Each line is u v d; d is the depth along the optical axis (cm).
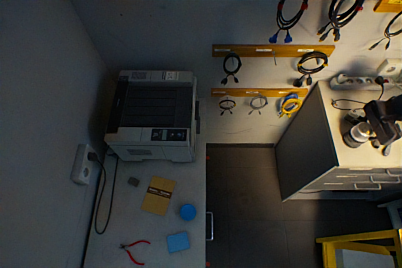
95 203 106.9
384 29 97.0
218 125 172.8
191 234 96.2
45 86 73.5
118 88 100.6
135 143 91.0
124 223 98.2
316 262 167.7
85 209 98.0
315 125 128.9
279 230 177.4
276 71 120.5
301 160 148.1
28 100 66.4
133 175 107.4
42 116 72.2
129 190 104.3
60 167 81.2
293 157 162.0
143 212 100.2
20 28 63.3
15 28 61.6
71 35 87.5
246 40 102.8
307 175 139.1
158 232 96.6
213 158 203.3
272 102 145.8
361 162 105.1
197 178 106.6
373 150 107.7
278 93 133.9
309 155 136.5
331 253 156.7
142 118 97.1
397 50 107.1
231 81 128.0
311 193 179.5
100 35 100.6
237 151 206.0
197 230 96.9
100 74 111.8
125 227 97.5
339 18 87.6
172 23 95.2
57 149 79.5
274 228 178.0
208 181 194.4
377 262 145.1
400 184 138.8
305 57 104.2
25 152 65.3
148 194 102.8
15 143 61.9
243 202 186.8
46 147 74.0
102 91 114.1
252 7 88.7
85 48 97.8
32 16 67.7
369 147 108.3
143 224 98.0
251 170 198.3
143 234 96.3
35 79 69.1
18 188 62.9
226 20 93.9
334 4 81.9
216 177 195.9
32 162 68.0
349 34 99.4
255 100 144.0
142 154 101.2
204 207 100.9
